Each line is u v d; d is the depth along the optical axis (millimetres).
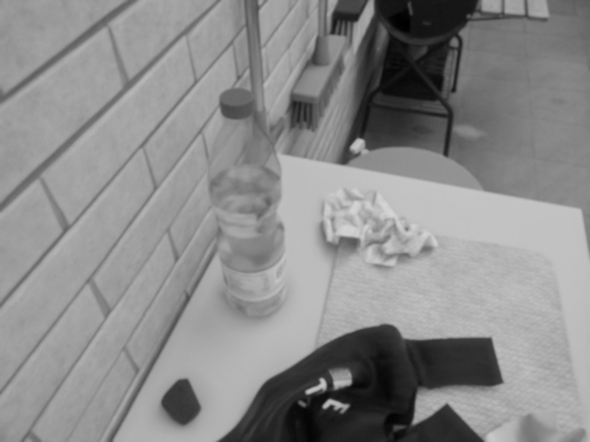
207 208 701
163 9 485
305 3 983
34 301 391
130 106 464
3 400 383
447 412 563
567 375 598
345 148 1983
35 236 379
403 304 672
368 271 714
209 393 587
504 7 1618
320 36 1026
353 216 765
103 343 504
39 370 417
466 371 586
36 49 341
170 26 504
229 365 613
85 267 448
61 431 465
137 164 497
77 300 449
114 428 567
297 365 573
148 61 479
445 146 1941
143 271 556
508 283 697
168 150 553
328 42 1040
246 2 643
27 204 364
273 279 610
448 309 666
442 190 844
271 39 829
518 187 2002
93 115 416
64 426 468
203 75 612
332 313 662
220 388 591
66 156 393
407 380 551
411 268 717
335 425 507
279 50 879
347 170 885
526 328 645
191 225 659
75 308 447
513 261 726
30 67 339
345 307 669
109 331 511
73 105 390
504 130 2287
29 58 337
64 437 472
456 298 679
